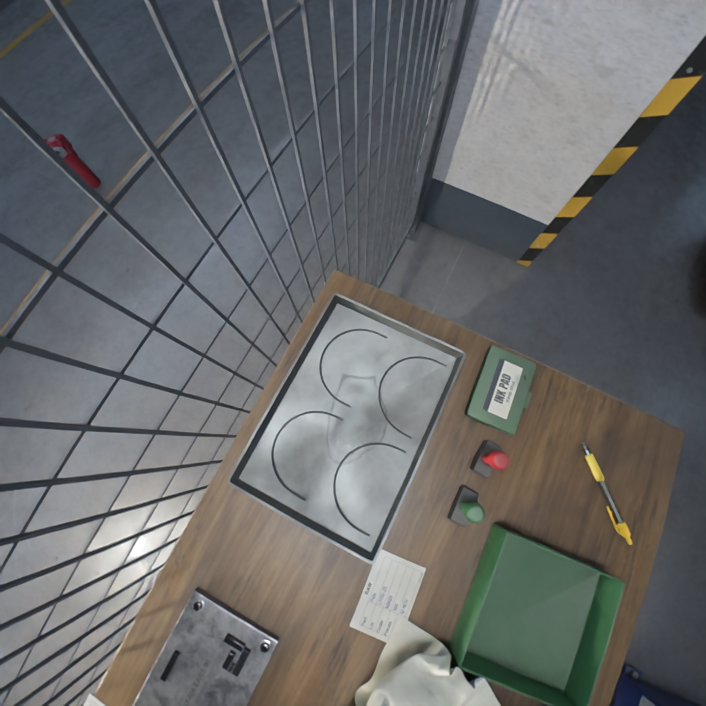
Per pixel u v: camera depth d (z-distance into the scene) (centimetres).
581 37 66.0
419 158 96.1
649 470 42.9
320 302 50.2
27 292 139.4
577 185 98.4
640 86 68.4
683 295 138.5
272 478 42.8
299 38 189.0
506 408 44.0
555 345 131.7
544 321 134.7
